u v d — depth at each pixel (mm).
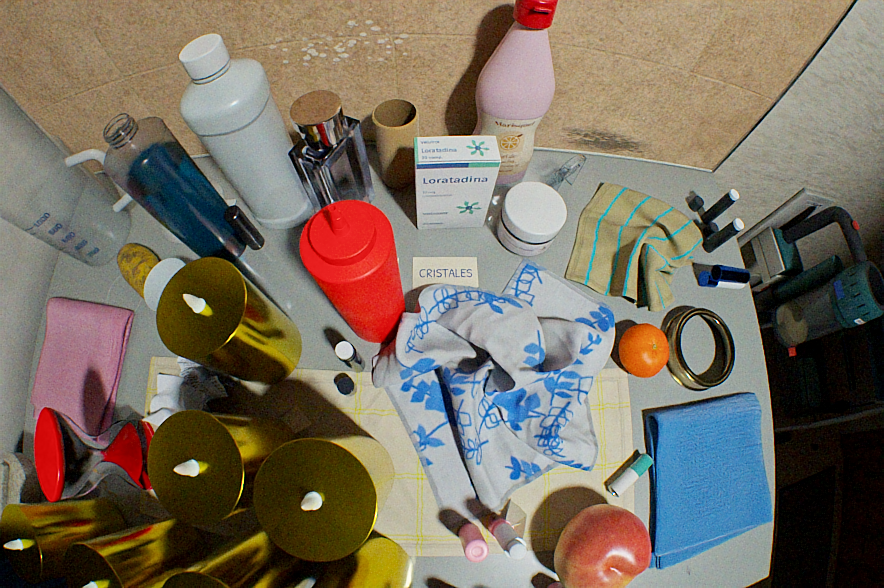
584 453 298
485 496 288
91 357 325
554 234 341
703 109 334
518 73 267
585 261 378
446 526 288
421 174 301
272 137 280
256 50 293
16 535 152
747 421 300
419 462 311
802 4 170
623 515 241
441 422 322
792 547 914
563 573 233
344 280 201
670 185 421
